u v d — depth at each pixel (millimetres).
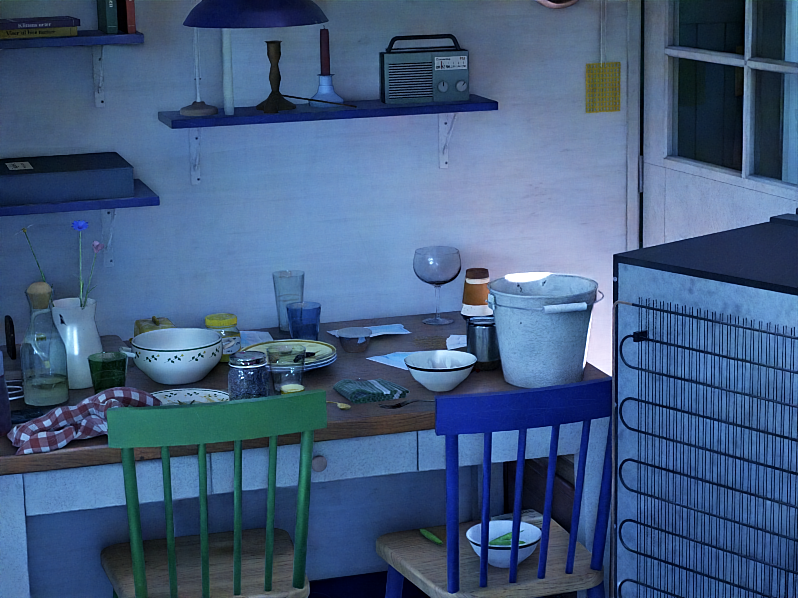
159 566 3778
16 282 4298
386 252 4545
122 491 3637
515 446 3863
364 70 4436
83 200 4044
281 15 3779
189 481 3673
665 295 3014
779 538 2918
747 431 2932
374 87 4452
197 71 4236
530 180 4616
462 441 3826
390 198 4520
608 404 3569
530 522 3891
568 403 3527
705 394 2984
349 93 4437
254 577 3708
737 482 2964
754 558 2929
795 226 3289
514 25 4522
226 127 4367
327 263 4507
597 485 3934
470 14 4485
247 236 4435
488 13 4497
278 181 4430
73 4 4209
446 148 4513
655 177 4638
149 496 3655
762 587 2960
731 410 2949
